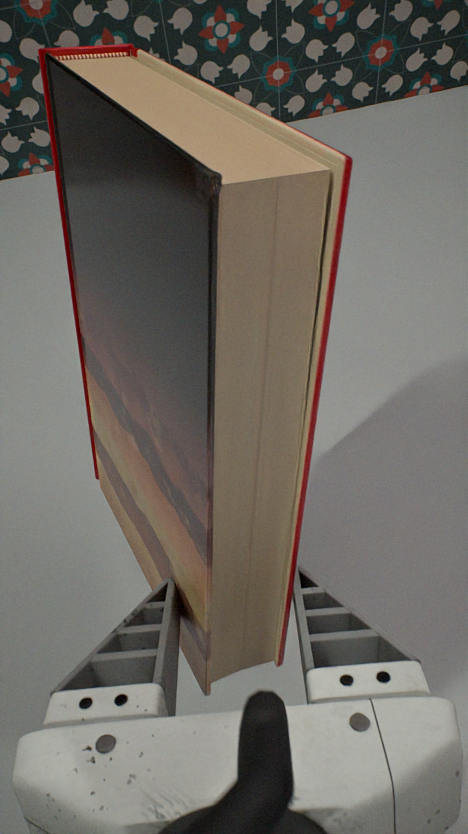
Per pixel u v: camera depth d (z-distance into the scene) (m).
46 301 0.674
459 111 0.772
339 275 0.655
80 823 0.184
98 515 0.541
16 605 0.507
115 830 0.180
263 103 0.767
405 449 0.546
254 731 0.081
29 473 0.568
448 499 0.520
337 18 0.705
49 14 0.651
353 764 0.184
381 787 0.179
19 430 0.593
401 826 0.188
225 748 0.193
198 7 0.670
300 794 0.179
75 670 0.236
